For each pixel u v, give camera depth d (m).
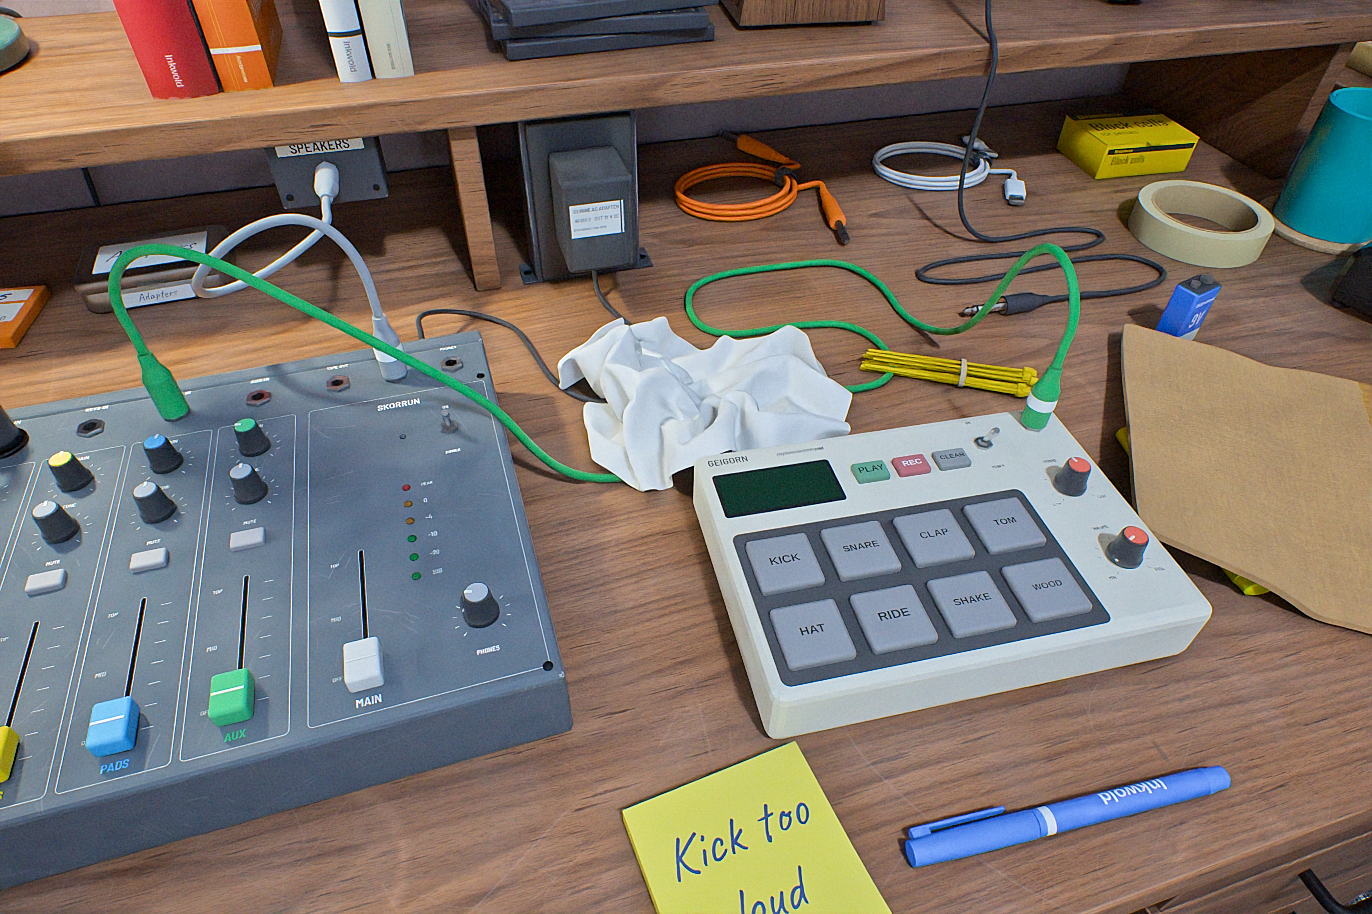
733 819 0.320
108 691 0.311
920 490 0.406
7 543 0.362
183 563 0.356
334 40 0.484
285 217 0.382
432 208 0.688
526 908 0.304
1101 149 0.736
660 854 0.310
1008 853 0.321
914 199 0.714
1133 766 0.347
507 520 0.377
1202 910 0.546
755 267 0.620
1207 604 0.360
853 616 0.352
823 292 0.606
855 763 0.346
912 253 0.648
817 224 0.679
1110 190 0.735
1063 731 0.358
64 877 0.308
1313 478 0.466
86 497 0.382
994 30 0.594
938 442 0.432
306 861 0.314
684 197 0.684
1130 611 0.356
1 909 0.299
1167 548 0.434
